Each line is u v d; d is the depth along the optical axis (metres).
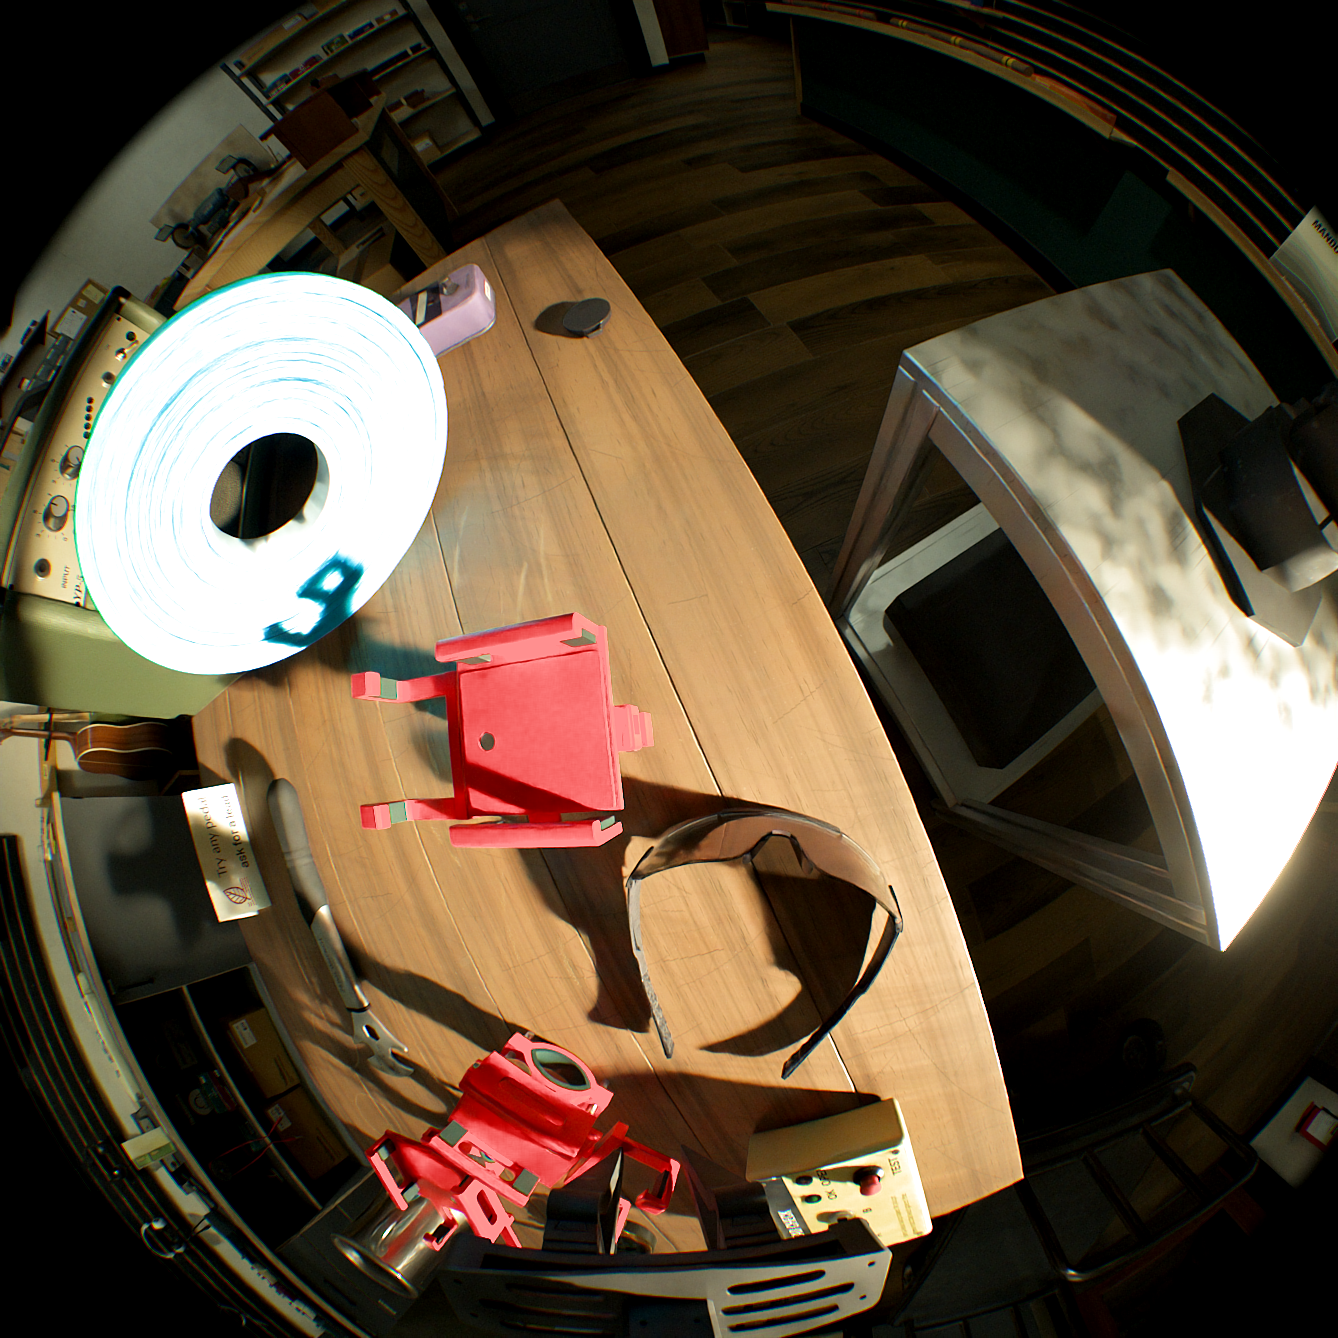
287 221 0.506
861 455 1.023
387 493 0.254
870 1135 0.184
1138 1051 0.644
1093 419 0.220
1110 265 0.687
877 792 0.239
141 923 0.701
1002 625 0.706
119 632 0.128
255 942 0.302
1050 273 0.926
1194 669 0.196
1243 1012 0.620
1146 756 0.226
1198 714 0.193
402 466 0.249
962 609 0.720
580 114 1.485
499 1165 0.227
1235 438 0.167
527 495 0.287
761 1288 0.070
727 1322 0.061
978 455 0.252
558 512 0.282
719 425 0.272
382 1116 0.266
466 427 0.303
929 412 0.267
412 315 0.285
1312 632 0.167
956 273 1.028
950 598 0.724
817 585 1.012
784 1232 0.170
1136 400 0.214
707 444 0.272
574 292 0.305
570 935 0.256
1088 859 0.367
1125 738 0.244
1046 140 0.491
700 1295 0.067
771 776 0.248
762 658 0.255
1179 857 0.213
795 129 1.211
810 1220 0.169
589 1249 0.086
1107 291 0.221
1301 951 0.566
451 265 0.342
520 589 0.281
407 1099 0.263
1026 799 0.894
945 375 0.239
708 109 1.319
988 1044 0.209
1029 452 0.227
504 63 1.076
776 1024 0.233
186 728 1.371
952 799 0.797
